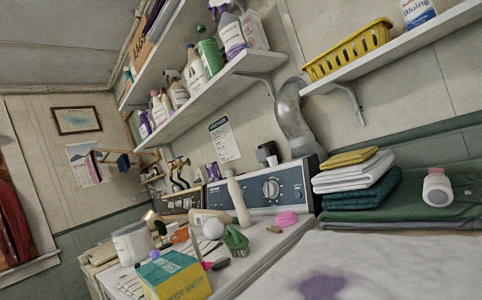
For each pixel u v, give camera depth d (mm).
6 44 1446
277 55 832
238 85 988
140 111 1724
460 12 437
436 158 644
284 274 456
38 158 1875
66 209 1917
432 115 626
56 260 1801
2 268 1620
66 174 1972
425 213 444
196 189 1343
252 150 1156
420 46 593
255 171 963
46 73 1857
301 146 831
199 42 908
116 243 826
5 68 1654
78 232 1940
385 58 595
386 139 713
